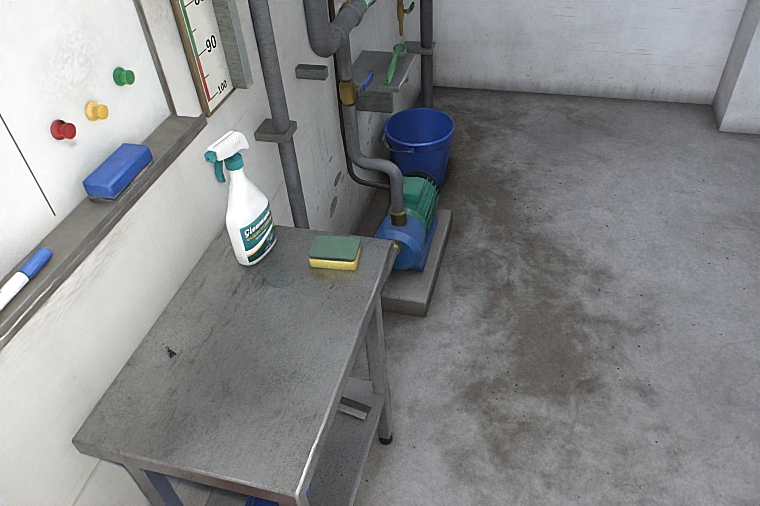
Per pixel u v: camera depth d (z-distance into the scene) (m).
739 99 2.634
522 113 2.975
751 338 1.874
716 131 2.750
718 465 1.577
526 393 1.776
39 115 0.785
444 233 2.216
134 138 0.974
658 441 1.637
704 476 1.557
